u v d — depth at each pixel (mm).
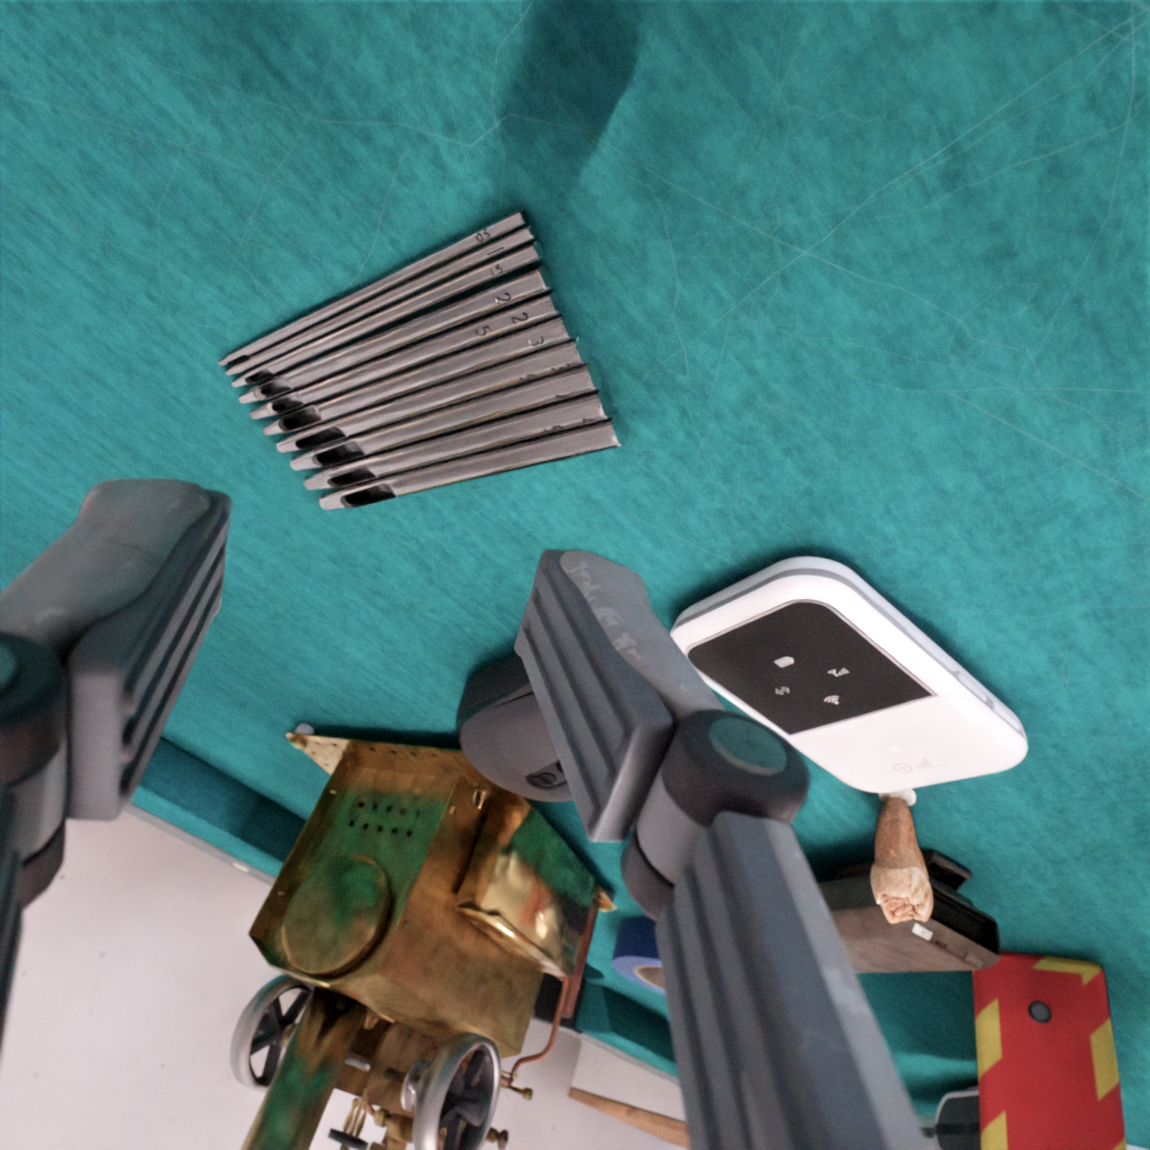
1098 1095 278
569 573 85
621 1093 1577
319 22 118
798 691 199
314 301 163
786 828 53
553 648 81
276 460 212
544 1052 364
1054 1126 279
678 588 201
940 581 171
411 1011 312
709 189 120
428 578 235
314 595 266
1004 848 257
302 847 343
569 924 367
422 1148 274
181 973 1327
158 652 55
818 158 112
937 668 178
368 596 255
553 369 151
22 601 51
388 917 304
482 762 250
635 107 114
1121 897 260
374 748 345
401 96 123
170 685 64
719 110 111
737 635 188
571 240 134
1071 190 105
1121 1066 413
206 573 70
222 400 198
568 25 108
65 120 146
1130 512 142
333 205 143
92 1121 1172
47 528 291
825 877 324
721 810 56
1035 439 136
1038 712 196
